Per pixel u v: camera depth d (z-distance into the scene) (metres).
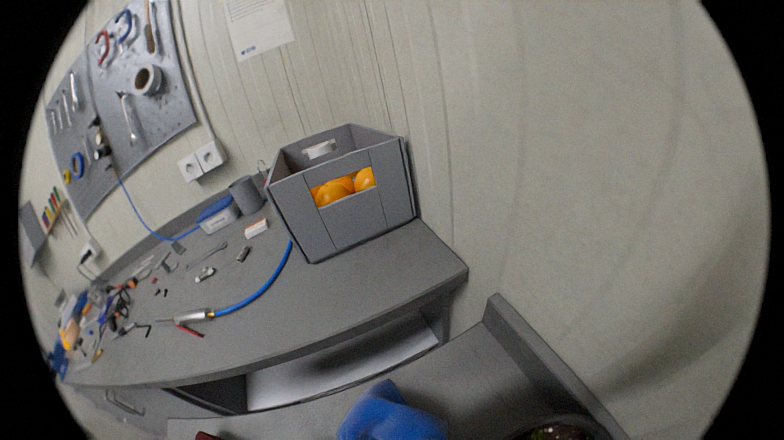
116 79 0.206
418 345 0.555
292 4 0.436
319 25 0.496
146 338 0.210
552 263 0.135
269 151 0.679
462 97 0.159
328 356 0.562
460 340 0.237
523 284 0.176
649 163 0.050
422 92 0.209
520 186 0.143
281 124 0.652
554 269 0.134
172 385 0.162
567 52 0.065
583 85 0.068
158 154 0.465
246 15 0.390
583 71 0.063
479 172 0.183
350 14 0.269
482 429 0.144
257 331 0.235
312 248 0.303
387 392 0.187
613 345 0.085
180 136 0.489
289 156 0.480
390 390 0.193
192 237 0.529
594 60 0.054
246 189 0.508
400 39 0.192
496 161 0.157
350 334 0.238
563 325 0.135
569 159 0.096
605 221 0.085
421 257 0.300
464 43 0.124
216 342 0.220
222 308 0.274
